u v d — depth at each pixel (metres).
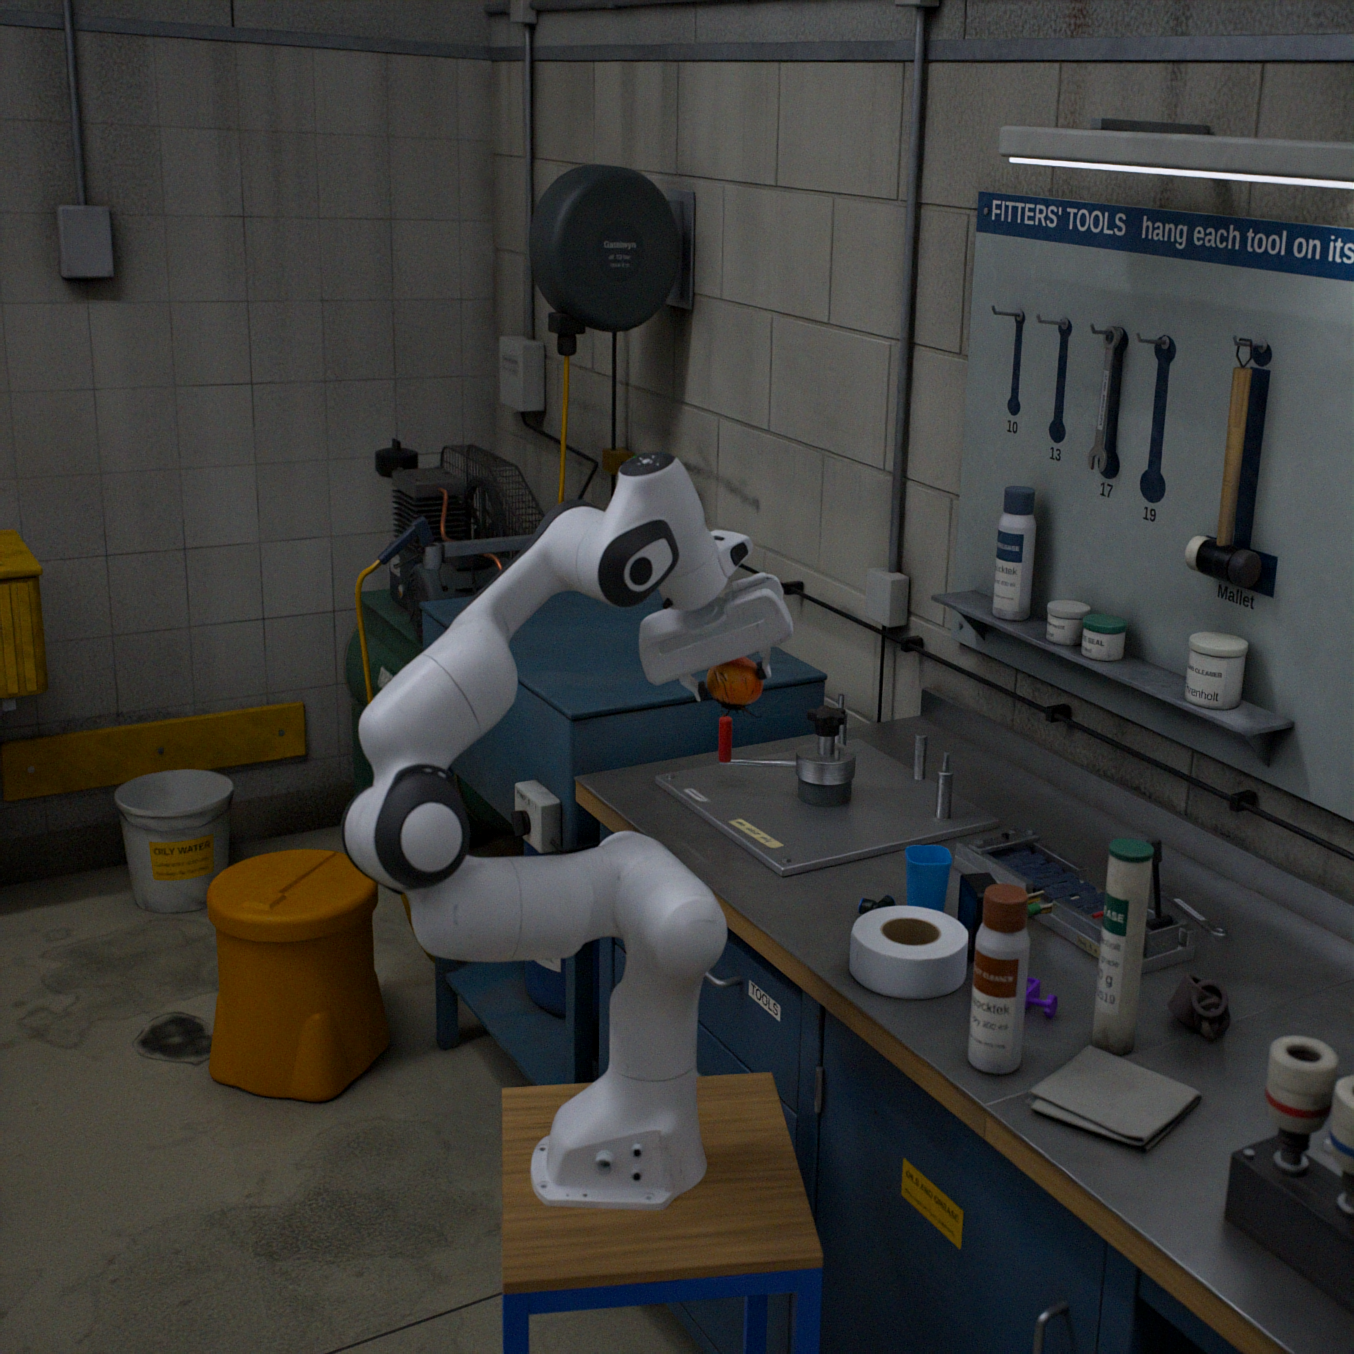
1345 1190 1.668
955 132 3.026
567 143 4.371
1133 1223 1.773
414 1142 3.520
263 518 4.682
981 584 3.072
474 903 1.899
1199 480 2.586
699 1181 2.142
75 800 4.584
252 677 4.773
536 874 1.950
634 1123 2.083
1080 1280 1.911
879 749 3.084
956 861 2.598
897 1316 2.252
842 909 2.446
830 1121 2.344
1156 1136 1.920
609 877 2.043
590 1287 1.967
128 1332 2.938
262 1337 2.944
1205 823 2.688
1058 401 2.839
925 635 3.275
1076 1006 2.210
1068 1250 1.923
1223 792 2.597
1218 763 2.649
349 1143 3.504
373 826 1.836
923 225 3.135
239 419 4.581
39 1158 3.398
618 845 2.073
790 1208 2.099
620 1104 2.087
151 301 4.385
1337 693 2.405
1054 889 2.471
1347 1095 1.639
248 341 4.545
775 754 2.988
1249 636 2.535
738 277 3.720
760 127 3.575
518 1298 1.948
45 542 4.383
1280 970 2.339
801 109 3.435
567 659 3.299
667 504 2.038
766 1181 2.150
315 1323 2.985
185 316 4.440
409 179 4.679
